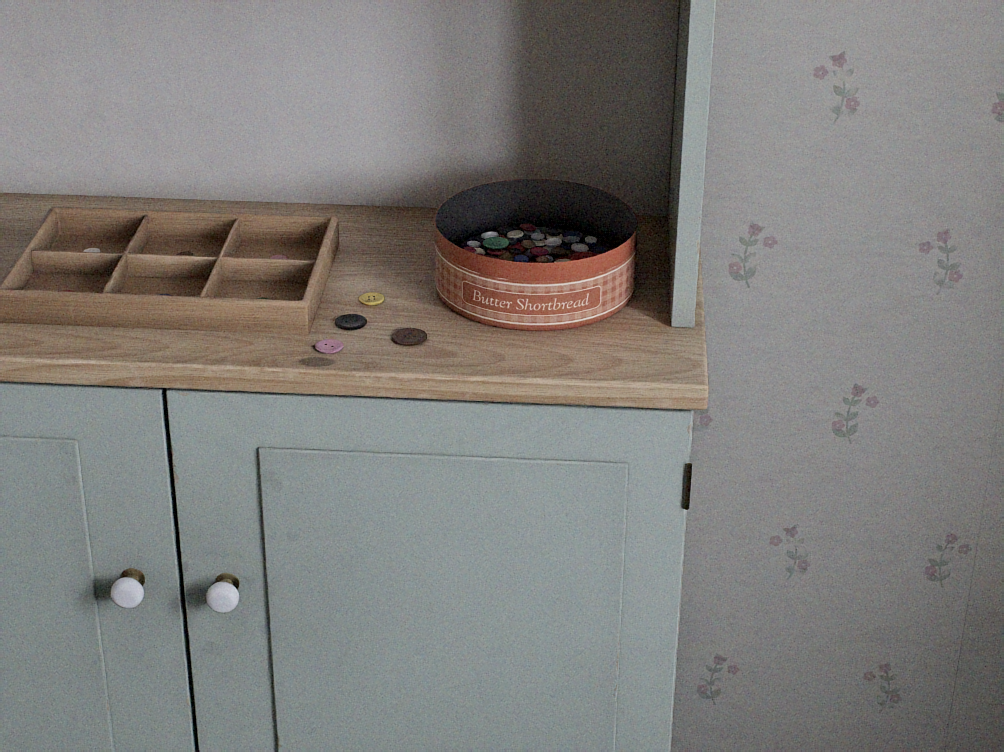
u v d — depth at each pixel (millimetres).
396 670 1666
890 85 1749
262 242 1722
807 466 1958
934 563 2006
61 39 1747
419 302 1628
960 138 1770
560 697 1668
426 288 1652
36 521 1613
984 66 1734
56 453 1578
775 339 1887
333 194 1805
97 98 1773
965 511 1972
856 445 1941
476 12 1707
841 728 2124
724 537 2008
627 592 1612
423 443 1553
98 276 1657
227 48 1740
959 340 1874
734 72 1753
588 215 1704
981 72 1737
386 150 1779
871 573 2018
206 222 1719
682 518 1571
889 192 1802
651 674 1654
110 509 1607
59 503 1602
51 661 1688
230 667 1682
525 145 1767
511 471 1555
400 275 1675
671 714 1675
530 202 1715
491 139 1766
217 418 1554
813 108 1765
